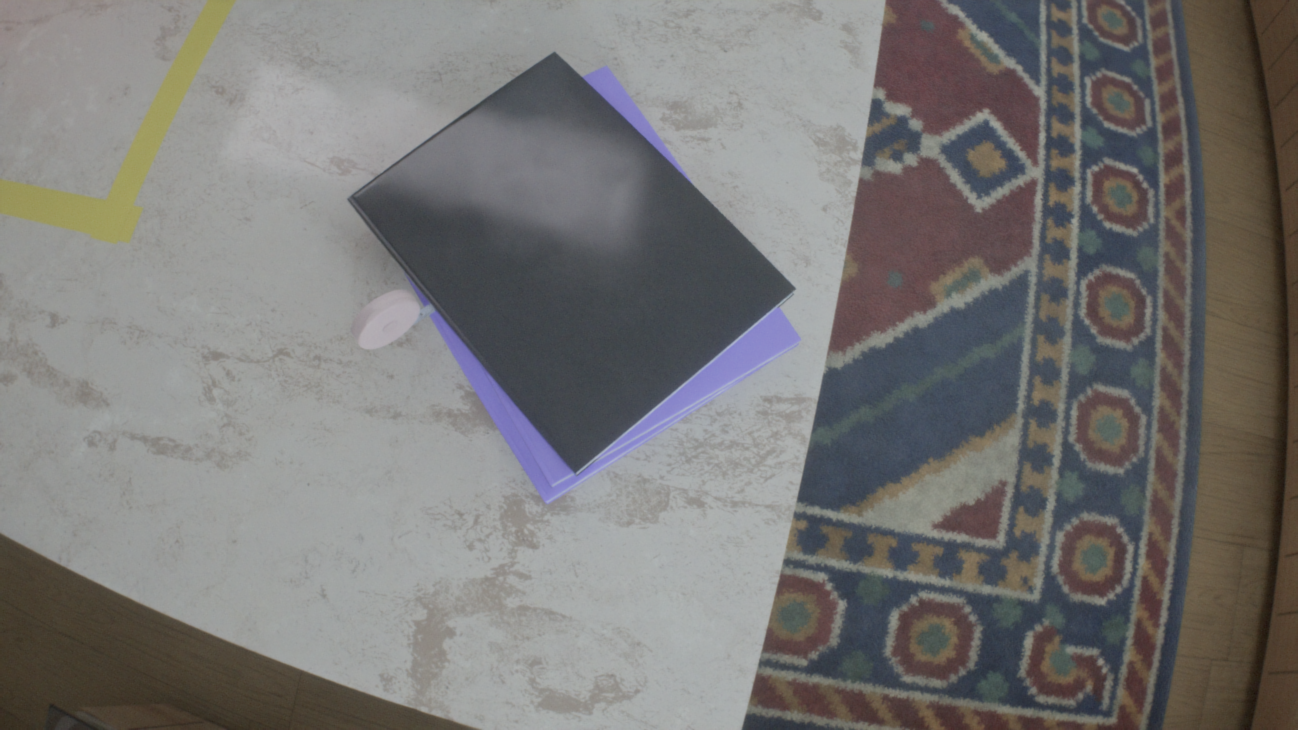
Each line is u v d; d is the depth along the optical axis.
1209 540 1.258
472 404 0.574
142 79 0.657
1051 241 1.406
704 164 0.623
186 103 0.647
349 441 0.567
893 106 1.481
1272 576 1.234
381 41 0.659
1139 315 1.368
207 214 0.617
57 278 0.604
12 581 1.242
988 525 1.273
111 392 0.577
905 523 1.276
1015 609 1.234
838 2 0.667
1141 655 1.204
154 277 0.603
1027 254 1.399
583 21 0.661
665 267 0.559
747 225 0.609
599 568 0.543
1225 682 1.186
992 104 1.484
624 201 0.573
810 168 0.622
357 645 0.528
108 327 0.591
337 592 0.538
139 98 0.651
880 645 1.224
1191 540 1.254
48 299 0.599
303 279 0.600
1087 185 1.437
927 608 1.238
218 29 0.668
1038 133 1.467
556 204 0.571
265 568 0.542
